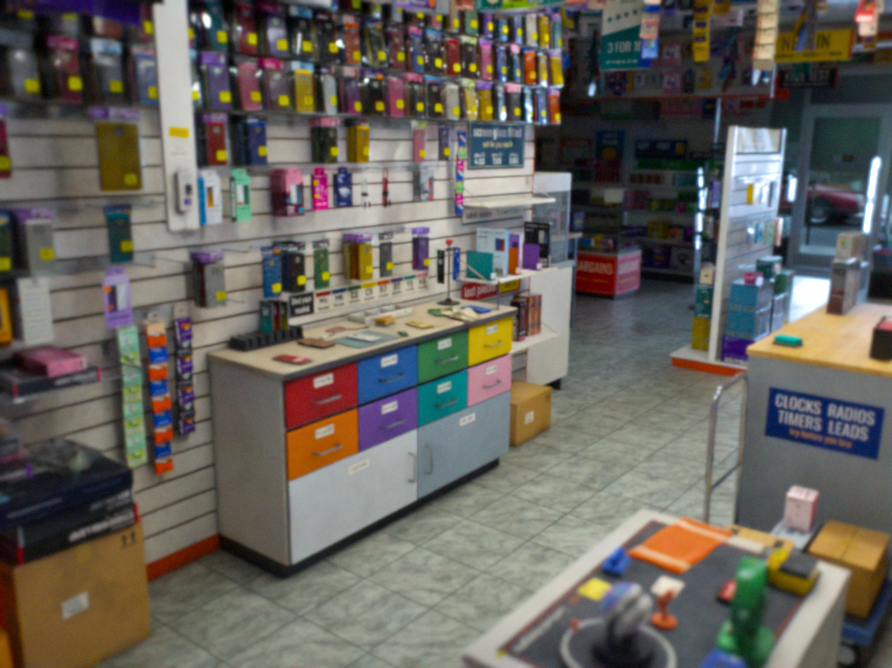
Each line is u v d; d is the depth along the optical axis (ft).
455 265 13.784
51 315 8.154
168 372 10.084
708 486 9.406
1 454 7.676
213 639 9.169
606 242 29.717
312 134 11.076
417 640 9.192
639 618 5.339
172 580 10.375
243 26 9.471
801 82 28.502
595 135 42.103
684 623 6.060
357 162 11.510
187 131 8.309
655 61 26.910
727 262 19.493
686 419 16.618
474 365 14.050
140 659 8.806
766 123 37.059
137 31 8.421
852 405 9.630
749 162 19.765
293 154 11.131
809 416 9.958
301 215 10.833
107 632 8.746
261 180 10.768
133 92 8.642
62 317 8.912
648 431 15.904
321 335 11.443
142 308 9.654
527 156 15.741
